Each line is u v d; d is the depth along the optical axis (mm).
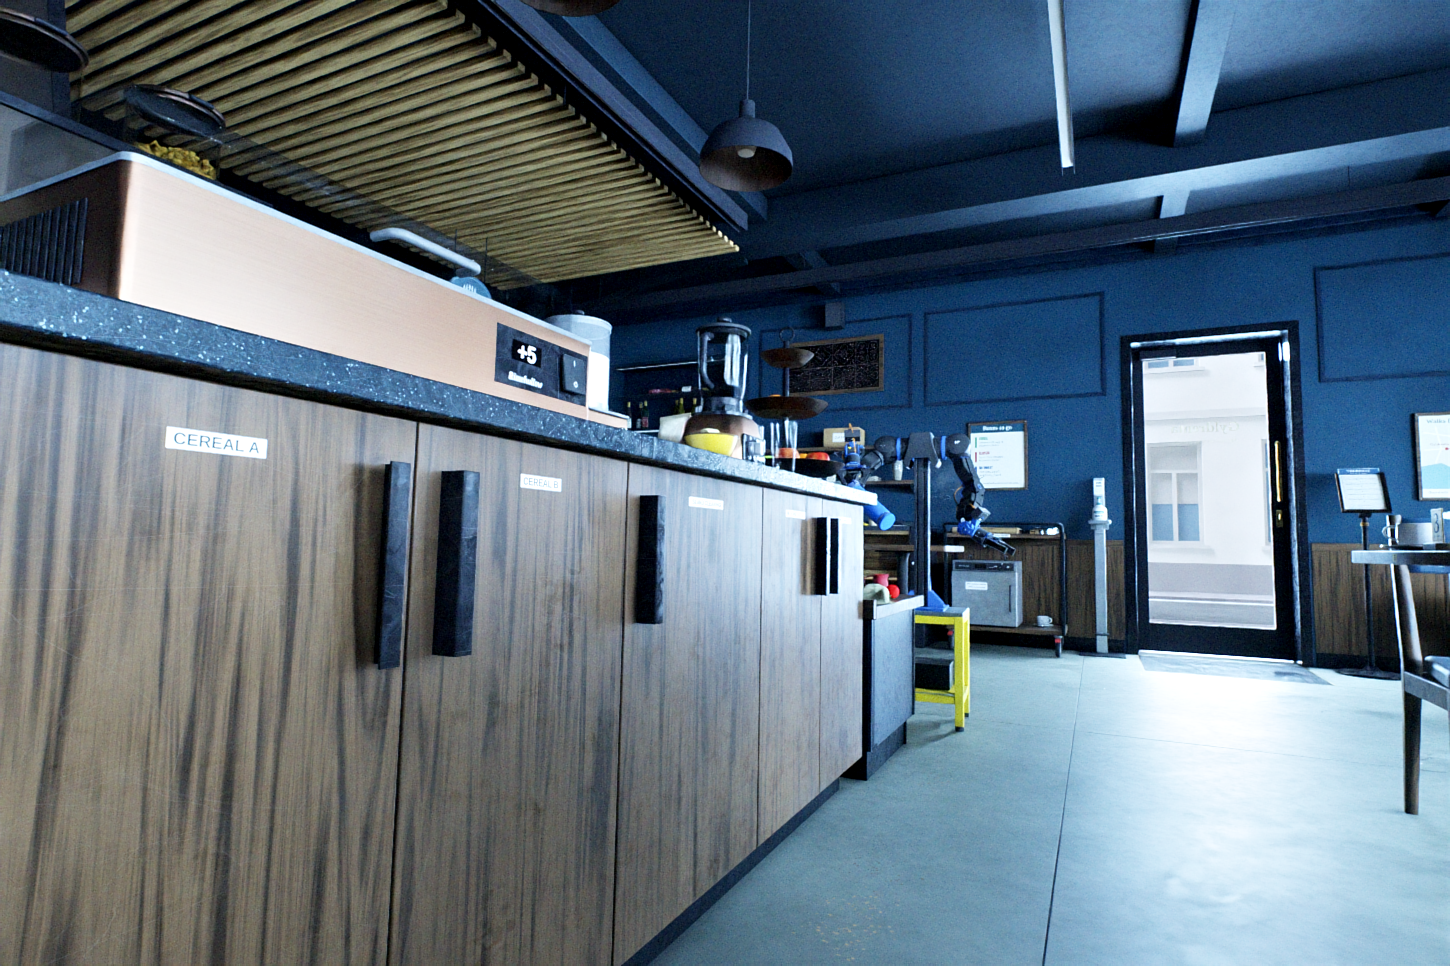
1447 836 2000
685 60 3708
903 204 4751
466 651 815
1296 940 1444
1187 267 5495
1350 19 3333
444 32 3053
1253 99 3933
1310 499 5065
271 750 655
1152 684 4216
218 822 615
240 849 630
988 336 6059
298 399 684
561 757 1007
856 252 6084
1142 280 5614
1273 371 5387
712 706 1401
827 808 2119
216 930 612
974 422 6049
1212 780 2453
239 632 633
